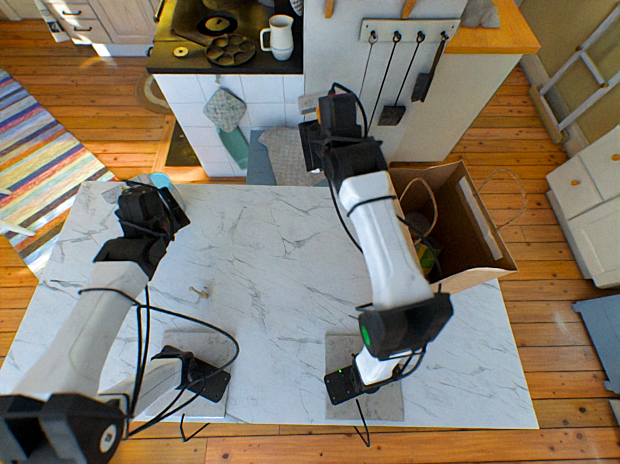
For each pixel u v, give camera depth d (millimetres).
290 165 1315
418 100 1276
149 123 2108
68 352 308
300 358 706
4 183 1852
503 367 705
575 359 1454
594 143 1516
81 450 284
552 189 1771
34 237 1691
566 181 1677
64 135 2037
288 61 1195
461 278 539
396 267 321
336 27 1034
